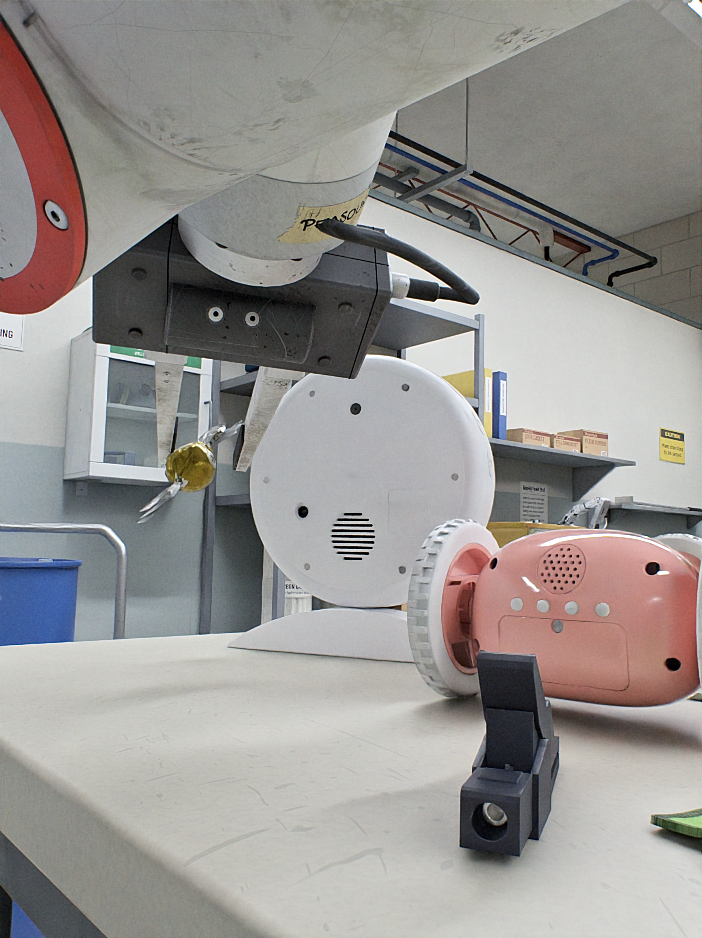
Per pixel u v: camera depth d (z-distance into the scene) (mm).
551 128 4198
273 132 130
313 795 220
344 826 196
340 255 333
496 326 3762
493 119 4124
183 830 191
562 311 4116
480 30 103
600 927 146
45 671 420
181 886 168
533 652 321
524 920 148
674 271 5269
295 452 534
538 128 4201
